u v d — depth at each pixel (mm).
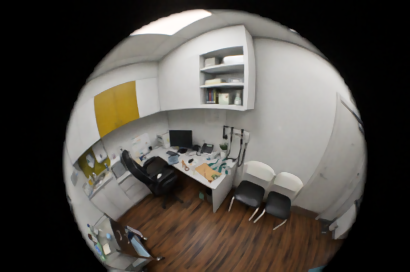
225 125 1291
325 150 585
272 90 710
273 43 266
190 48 535
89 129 371
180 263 720
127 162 747
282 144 963
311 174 833
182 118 1707
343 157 362
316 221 880
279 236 974
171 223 1258
